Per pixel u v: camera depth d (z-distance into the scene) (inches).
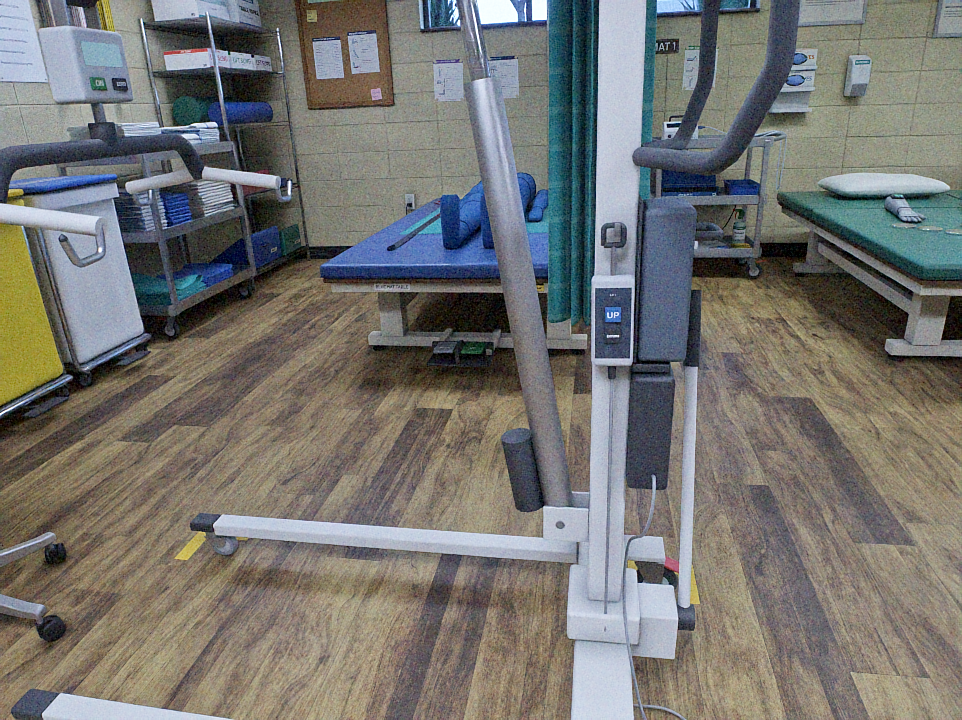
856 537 65.66
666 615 45.22
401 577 63.32
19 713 44.87
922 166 168.42
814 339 119.78
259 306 157.73
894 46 159.61
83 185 117.04
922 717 46.05
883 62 161.32
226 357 124.64
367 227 201.19
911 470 76.78
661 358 37.71
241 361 122.20
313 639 56.16
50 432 96.91
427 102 184.31
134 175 151.66
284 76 185.27
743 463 80.21
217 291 147.96
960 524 66.66
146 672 53.29
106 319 116.34
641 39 32.49
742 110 26.13
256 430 94.73
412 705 49.40
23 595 62.72
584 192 83.60
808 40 162.48
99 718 44.09
